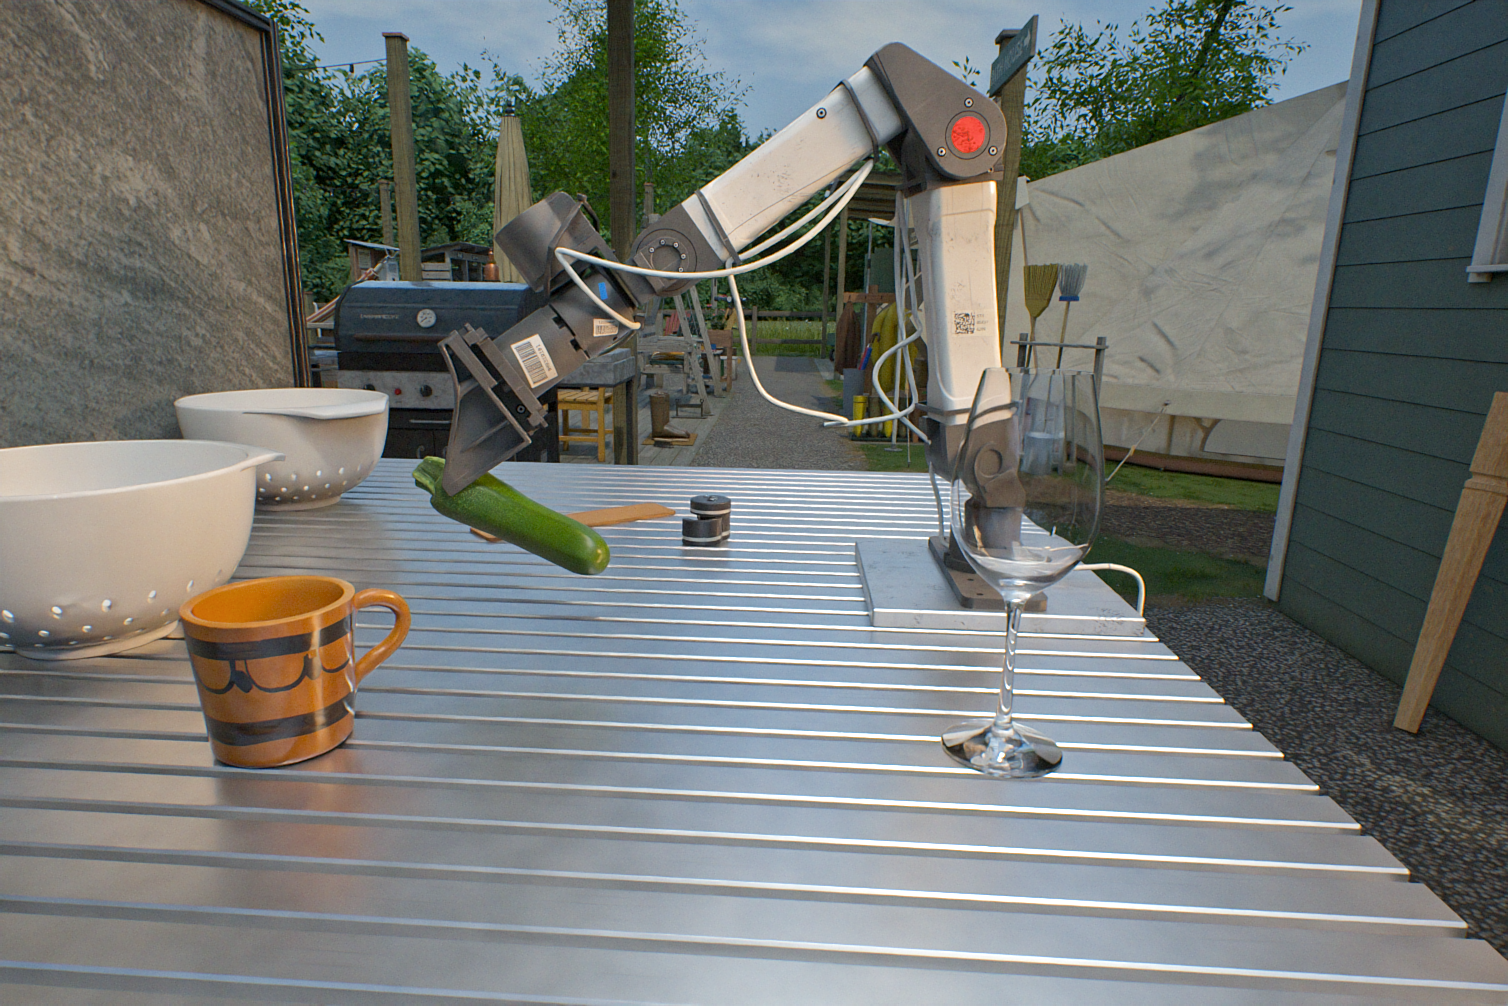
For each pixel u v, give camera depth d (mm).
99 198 1015
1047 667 654
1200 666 2798
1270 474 5779
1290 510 3251
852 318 9025
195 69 1169
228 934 368
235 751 492
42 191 938
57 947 359
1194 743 543
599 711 573
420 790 478
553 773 497
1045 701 598
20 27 906
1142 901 398
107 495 576
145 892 393
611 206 3597
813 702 591
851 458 6467
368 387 3128
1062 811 469
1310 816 467
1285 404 5619
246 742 489
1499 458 2193
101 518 577
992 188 711
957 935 374
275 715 488
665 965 355
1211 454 5963
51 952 356
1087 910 397
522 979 346
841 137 698
